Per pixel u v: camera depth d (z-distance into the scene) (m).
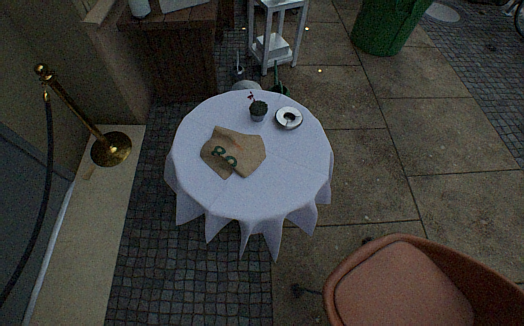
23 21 1.181
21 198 1.247
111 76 1.530
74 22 1.197
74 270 1.326
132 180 1.696
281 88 1.817
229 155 0.937
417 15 2.012
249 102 1.184
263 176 0.956
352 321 0.810
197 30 1.498
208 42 1.550
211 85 1.879
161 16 1.347
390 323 0.787
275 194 0.908
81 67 1.463
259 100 1.079
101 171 1.739
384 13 2.055
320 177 0.939
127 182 1.687
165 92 1.954
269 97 1.195
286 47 2.175
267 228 1.046
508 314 0.676
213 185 0.937
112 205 1.583
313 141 1.043
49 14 1.153
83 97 1.710
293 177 0.948
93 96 1.698
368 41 2.363
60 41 1.296
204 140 1.064
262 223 0.998
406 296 0.837
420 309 0.805
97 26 1.208
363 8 2.252
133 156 1.815
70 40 1.291
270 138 1.061
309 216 0.995
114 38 1.458
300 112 1.093
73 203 1.587
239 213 0.865
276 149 1.027
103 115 1.893
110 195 1.627
